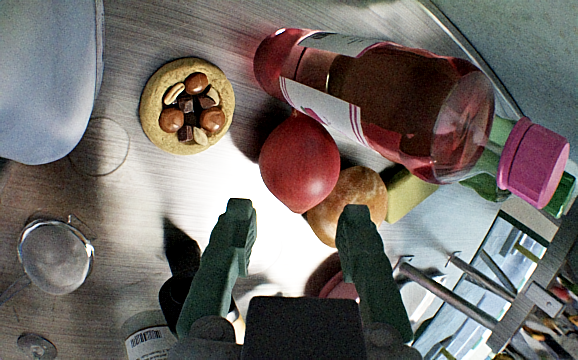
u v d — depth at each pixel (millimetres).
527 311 318
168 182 267
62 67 83
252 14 236
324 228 333
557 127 347
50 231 222
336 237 193
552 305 285
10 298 215
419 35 295
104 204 243
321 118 196
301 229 375
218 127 249
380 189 340
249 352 69
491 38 227
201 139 246
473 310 426
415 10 230
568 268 291
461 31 253
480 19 204
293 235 373
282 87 218
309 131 256
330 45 178
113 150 229
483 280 598
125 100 217
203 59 235
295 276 410
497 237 3452
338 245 192
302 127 258
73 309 263
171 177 266
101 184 234
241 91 264
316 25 268
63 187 216
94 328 286
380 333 112
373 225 185
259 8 236
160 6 197
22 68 51
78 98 103
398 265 536
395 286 139
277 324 78
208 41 230
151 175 256
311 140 253
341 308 84
